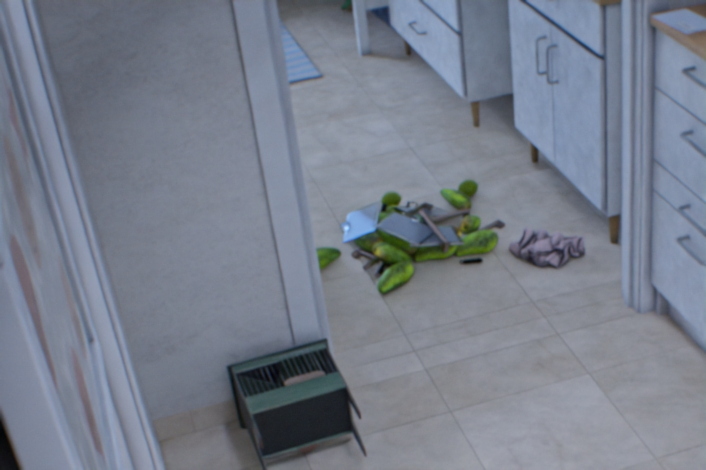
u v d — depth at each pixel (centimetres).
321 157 443.9
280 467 300.4
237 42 260.4
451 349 337.1
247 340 304.8
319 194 419.6
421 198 411.7
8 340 36.9
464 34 429.7
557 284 361.1
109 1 245.4
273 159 277.9
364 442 306.3
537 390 319.1
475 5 424.8
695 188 295.9
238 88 266.5
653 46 296.3
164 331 294.7
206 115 267.4
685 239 307.0
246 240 288.8
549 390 318.8
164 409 307.5
